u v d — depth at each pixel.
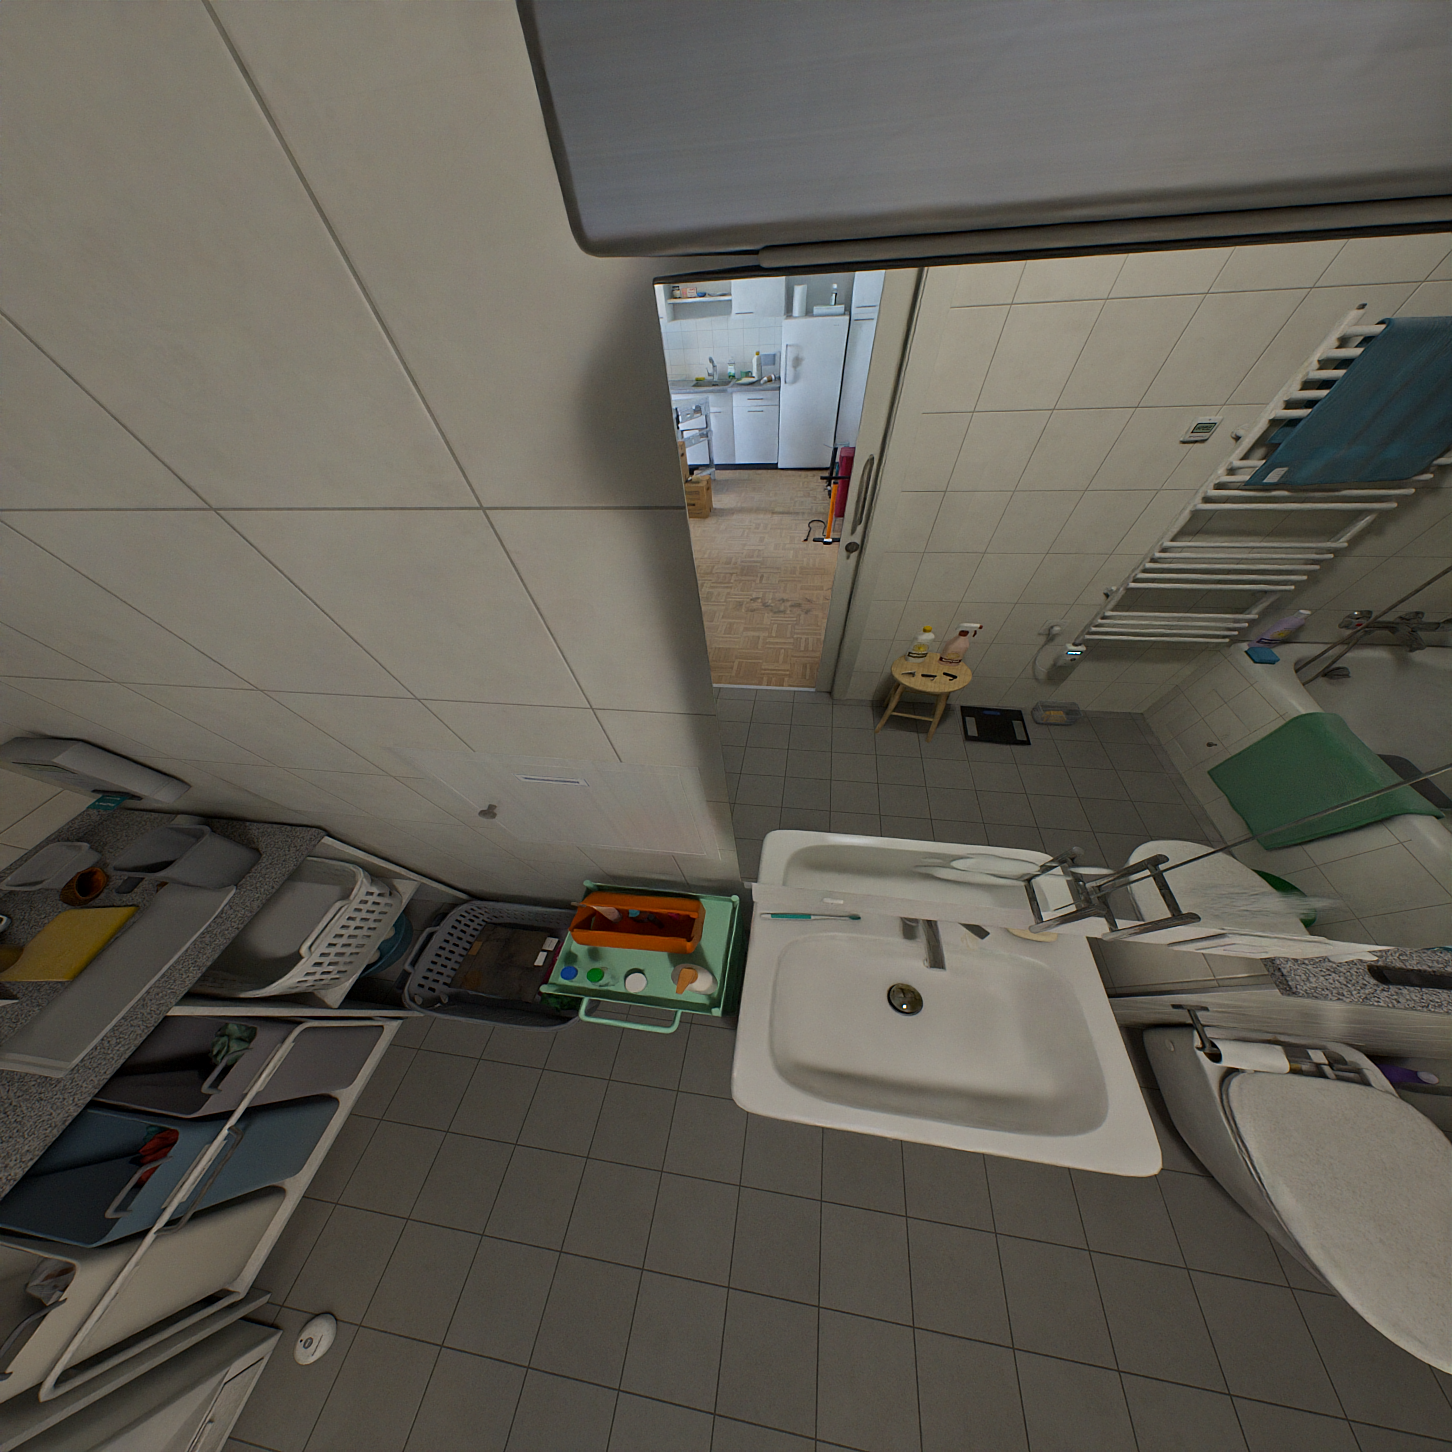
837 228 0.061
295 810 1.004
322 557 0.360
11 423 0.293
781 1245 1.135
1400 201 0.057
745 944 1.529
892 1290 1.077
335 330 0.229
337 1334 1.072
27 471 0.323
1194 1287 1.058
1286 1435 0.923
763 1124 1.295
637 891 1.093
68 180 0.194
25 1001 0.842
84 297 0.229
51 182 0.195
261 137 0.177
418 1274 1.131
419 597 0.386
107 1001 0.828
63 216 0.204
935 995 0.914
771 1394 0.986
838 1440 0.944
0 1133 0.708
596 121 0.056
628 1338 1.048
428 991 1.465
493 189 0.182
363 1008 1.329
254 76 0.165
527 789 0.729
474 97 0.163
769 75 0.052
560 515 0.303
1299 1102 0.964
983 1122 0.715
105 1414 0.831
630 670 0.437
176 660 0.520
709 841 0.844
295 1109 1.182
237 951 1.325
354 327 0.227
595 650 0.418
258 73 0.164
